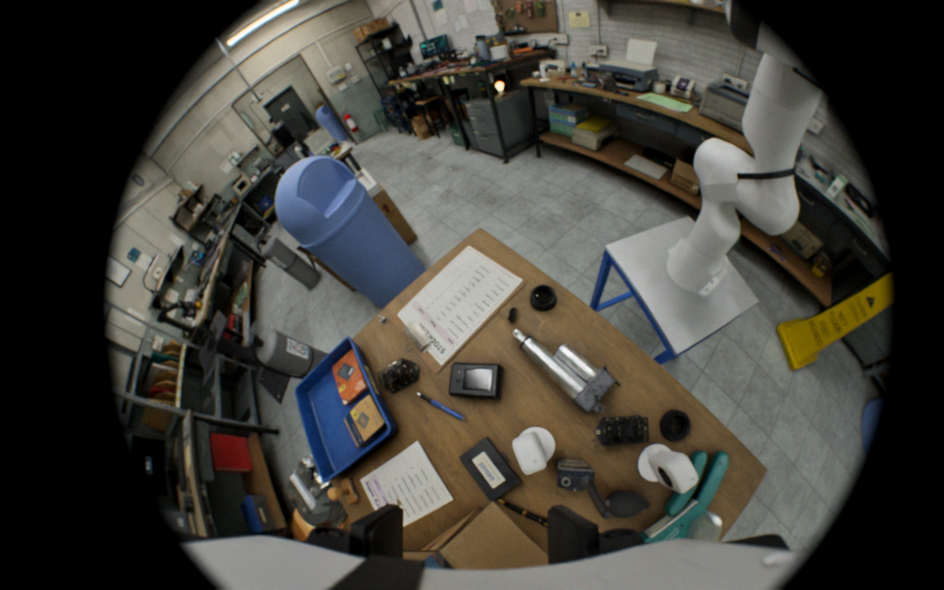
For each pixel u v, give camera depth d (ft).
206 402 3.586
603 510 0.575
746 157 0.864
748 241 4.023
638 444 1.252
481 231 2.298
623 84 3.514
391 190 7.770
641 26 2.671
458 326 1.873
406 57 8.291
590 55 4.191
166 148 3.616
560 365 1.464
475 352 1.764
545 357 1.501
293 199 2.447
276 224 10.353
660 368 1.419
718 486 0.902
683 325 1.761
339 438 1.648
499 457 1.362
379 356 1.925
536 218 5.517
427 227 6.228
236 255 7.310
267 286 7.480
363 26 6.227
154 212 3.533
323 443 1.640
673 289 1.917
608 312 4.153
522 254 5.117
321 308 5.890
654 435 1.249
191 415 2.294
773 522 1.661
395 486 1.421
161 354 2.390
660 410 1.305
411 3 5.091
